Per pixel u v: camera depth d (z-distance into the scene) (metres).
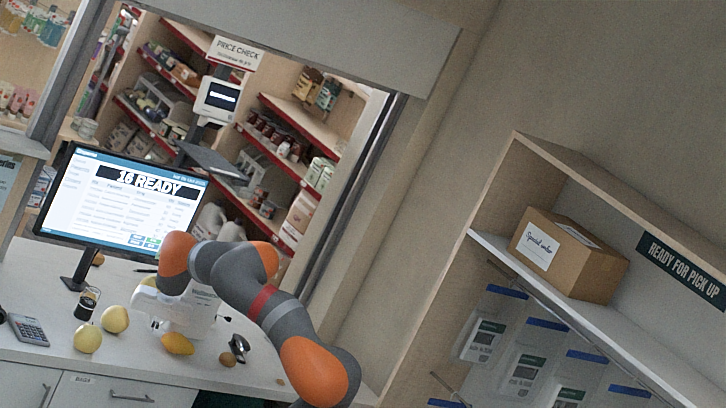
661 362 4.628
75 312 4.963
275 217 8.689
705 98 4.936
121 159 5.013
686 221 4.898
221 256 4.682
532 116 5.446
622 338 4.677
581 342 5.085
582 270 4.819
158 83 9.692
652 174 5.027
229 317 5.445
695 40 5.007
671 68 5.054
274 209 8.571
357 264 5.843
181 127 9.415
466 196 5.600
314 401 4.462
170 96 9.602
